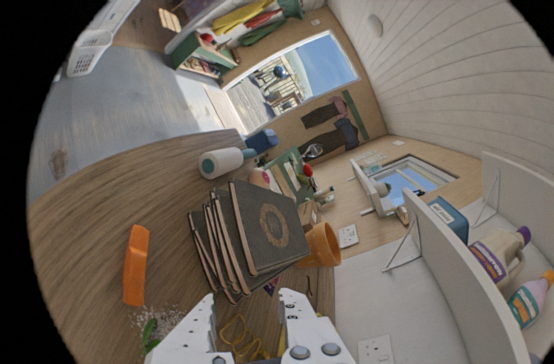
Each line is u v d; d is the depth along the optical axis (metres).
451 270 0.267
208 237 0.225
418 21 0.522
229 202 0.216
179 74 1.311
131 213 0.142
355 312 0.446
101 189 0.102
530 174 0.188
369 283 0.518
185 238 0.217
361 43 1.522
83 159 0.347
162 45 0.979
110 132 0.551
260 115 3.525
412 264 0.488
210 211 0.223
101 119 0.457
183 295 0.172
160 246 0.171
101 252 0.085
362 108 2.232
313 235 0.478
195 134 0.306
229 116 2.217
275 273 0.245
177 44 1.059
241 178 0.428
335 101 2.163
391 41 0.966
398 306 0.392
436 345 0.233
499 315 0.093
